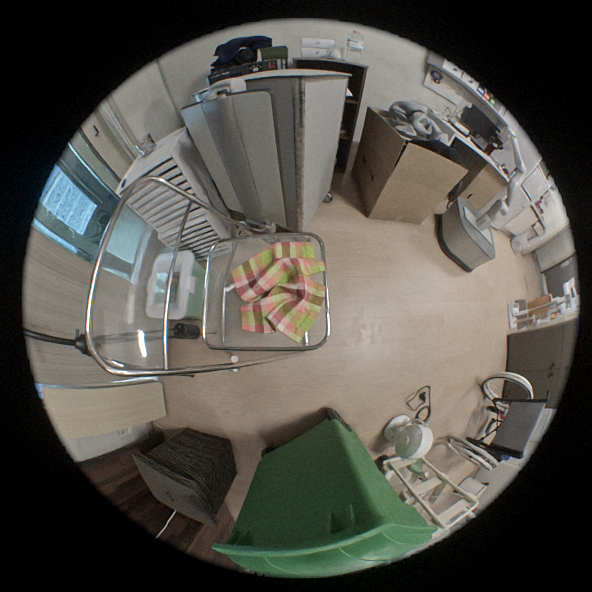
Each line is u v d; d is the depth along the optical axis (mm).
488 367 795
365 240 1013
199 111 221
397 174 644
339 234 1021
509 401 375
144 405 604
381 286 948
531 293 935
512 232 962
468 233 718
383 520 82
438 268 978
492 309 905
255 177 479
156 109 375
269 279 461
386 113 573
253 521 175
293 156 444
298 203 669
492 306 911
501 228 1092
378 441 743
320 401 816
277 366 859
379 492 208
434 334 881
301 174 508
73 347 199
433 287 947
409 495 300
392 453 711
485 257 724
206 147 375
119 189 308
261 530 133
